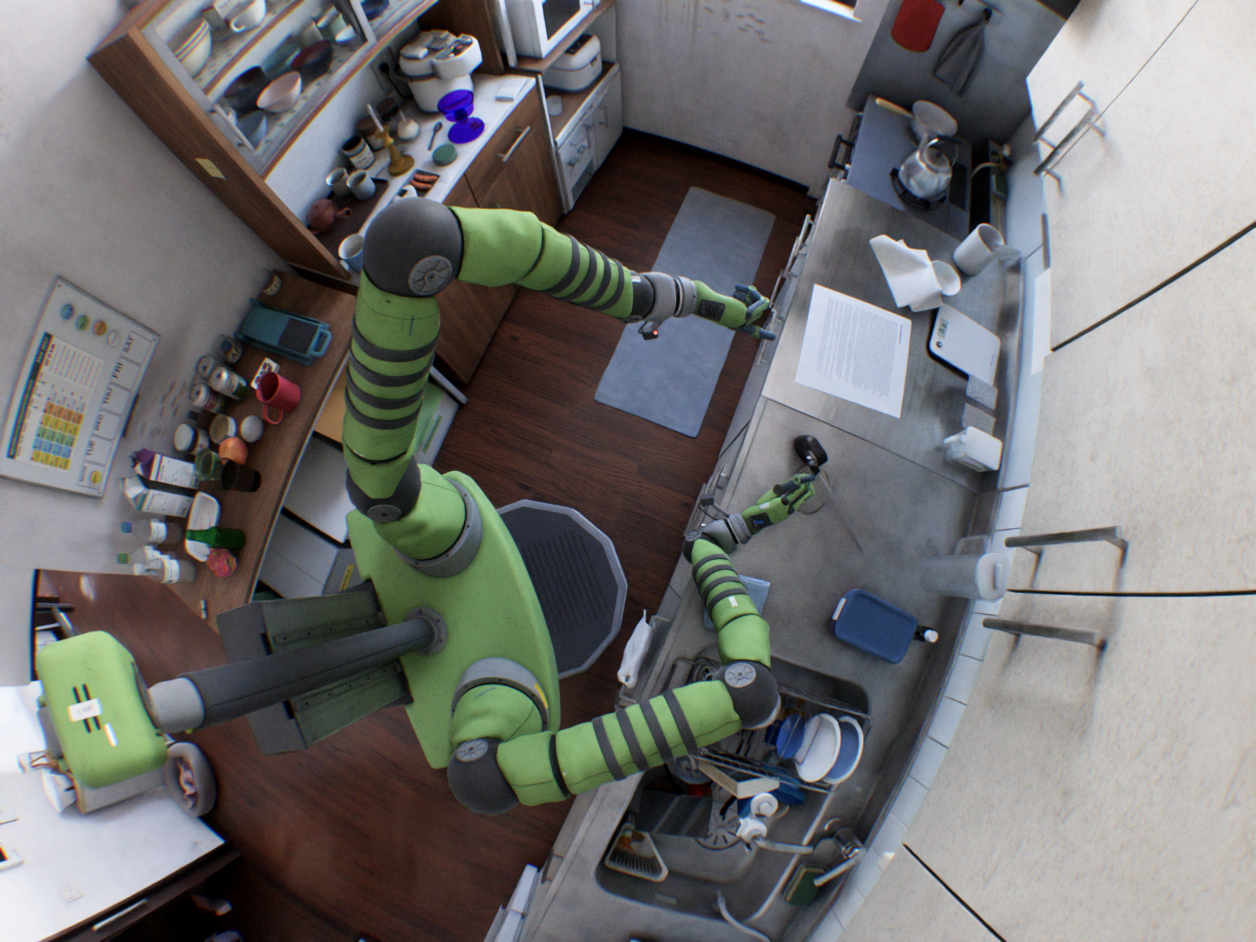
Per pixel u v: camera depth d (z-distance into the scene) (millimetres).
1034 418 965
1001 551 936
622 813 945
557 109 1727
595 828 934
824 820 938
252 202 828
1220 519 206
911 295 1169
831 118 1722
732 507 1084
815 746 956
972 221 1447
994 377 1158
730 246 2155
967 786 378
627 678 1238
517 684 764
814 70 1522
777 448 1110
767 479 1096
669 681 1002
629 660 1257
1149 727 205
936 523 1081
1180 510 255
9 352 396
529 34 1218
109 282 636
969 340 1158
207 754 1623
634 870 996
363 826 1618
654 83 1893
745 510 991
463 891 1572
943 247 1235
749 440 1110
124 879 704
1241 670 139
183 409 1014
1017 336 1101
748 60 1599
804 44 1421
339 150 1175
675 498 1938
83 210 481
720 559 914
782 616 1038
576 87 1701
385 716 1738
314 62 728
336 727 562
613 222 2178
